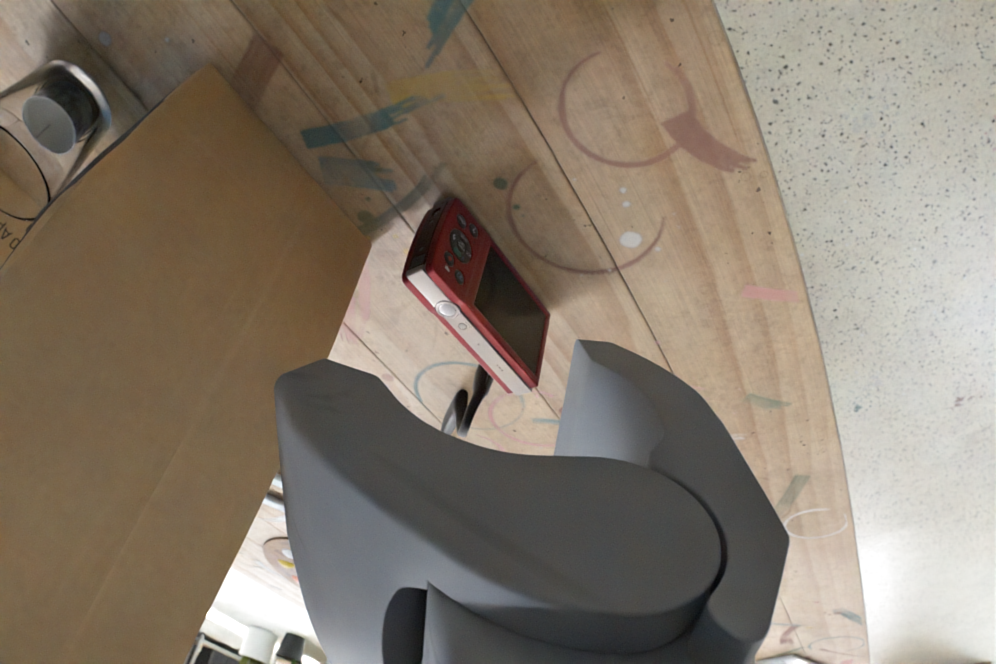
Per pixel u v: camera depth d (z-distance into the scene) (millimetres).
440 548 105
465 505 114
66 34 274
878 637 2773
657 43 232
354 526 122
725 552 109
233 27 261
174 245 237
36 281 189
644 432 156
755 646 90
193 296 240
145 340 219
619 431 171
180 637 208
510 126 276
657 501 119
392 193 319
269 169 293
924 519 1835
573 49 242
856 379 1415
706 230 295
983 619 2438
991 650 2777
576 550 106
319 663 6289
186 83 261
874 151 980
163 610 205
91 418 197
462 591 104
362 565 125
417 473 121
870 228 1098
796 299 313
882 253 1132
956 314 1191
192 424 230
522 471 124
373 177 313
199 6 254
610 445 176
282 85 281
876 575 2213
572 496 119
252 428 252
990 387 1323
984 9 739
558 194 299
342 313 314
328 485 126
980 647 2752
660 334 356
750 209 280
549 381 409
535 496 118
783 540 110
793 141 1011
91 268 207
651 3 220
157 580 206
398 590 123
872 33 831
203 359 238
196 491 226
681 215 292
